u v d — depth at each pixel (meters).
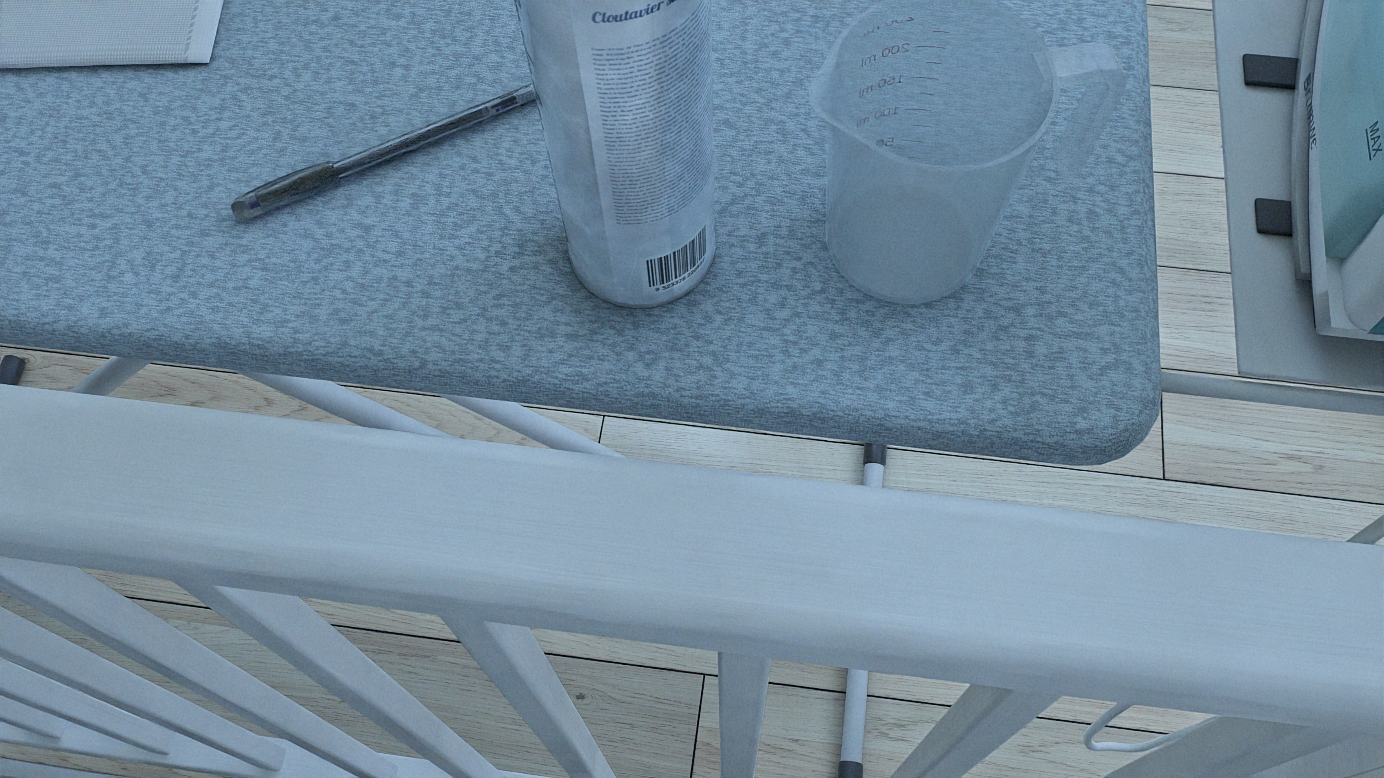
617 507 0.388
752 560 0.379
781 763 1.249
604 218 0.401
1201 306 1.470
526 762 1.256
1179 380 0.451
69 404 0.410
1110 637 0.366
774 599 0.374
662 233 0.411
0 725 1.191
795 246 0.465
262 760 1.117
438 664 1.303
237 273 0.466
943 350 0.443
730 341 0.447
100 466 0.399
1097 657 0.364
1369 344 0.452
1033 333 0.446
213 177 0.486
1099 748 1.027
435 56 0.510
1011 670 0.370
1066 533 0.380
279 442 0.401
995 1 0.516
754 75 0.501
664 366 0.444
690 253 0.433
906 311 0.451
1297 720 0.377
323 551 0.384
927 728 1.260
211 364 0.463
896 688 1.279
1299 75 0.497
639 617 0.377
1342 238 0.431
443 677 1.297
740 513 0.386
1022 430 0.430
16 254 0.472
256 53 0.514
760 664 0.479
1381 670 0.359
